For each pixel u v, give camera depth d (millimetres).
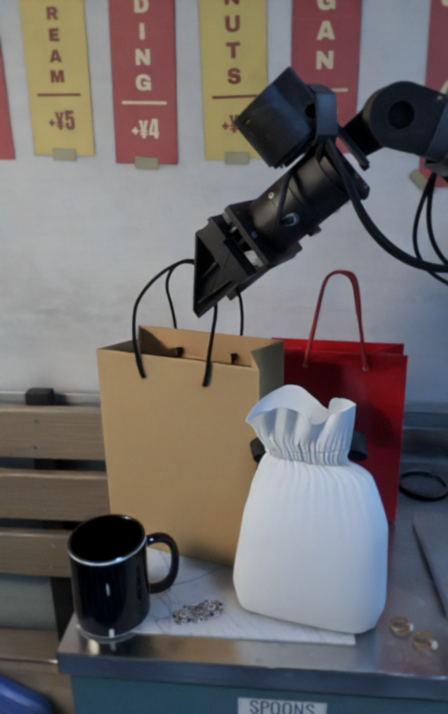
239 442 658
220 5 783
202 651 609
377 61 790
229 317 926
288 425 572
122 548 678
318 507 582
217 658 601
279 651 609
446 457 947
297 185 565
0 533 1034
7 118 854
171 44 804
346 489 578
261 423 579
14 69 833
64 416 944
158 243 897
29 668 1073
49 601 1144
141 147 851
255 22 786
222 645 616
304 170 561
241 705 613
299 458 586
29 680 1049
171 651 610
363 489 579
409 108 542
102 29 806
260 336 932
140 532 649
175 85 820
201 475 690
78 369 978
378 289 891
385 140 542
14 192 890
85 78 827
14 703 959
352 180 557
